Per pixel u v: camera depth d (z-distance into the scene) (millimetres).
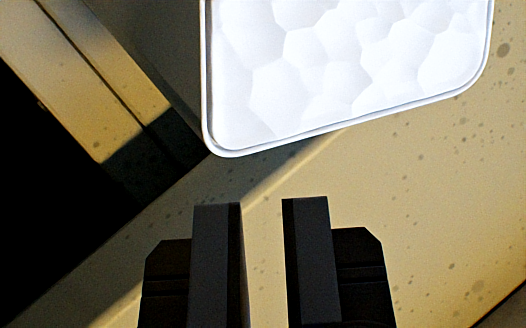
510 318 485
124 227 420
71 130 435
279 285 427
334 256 179
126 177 456
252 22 331
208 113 342
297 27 338
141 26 363
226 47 331
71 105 429
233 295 171
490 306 486
